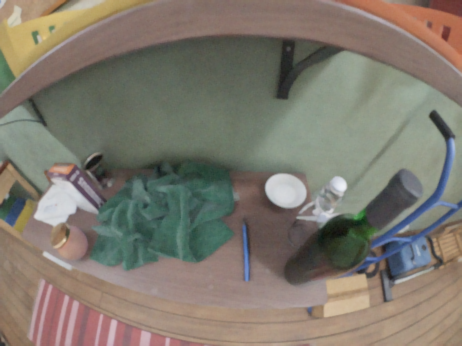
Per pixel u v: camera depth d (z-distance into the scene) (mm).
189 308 885
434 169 384
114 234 339
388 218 103
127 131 445
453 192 453
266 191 424
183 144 471
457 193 450
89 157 457
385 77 238
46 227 398
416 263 660
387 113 301
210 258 350
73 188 333
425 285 650
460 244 653
